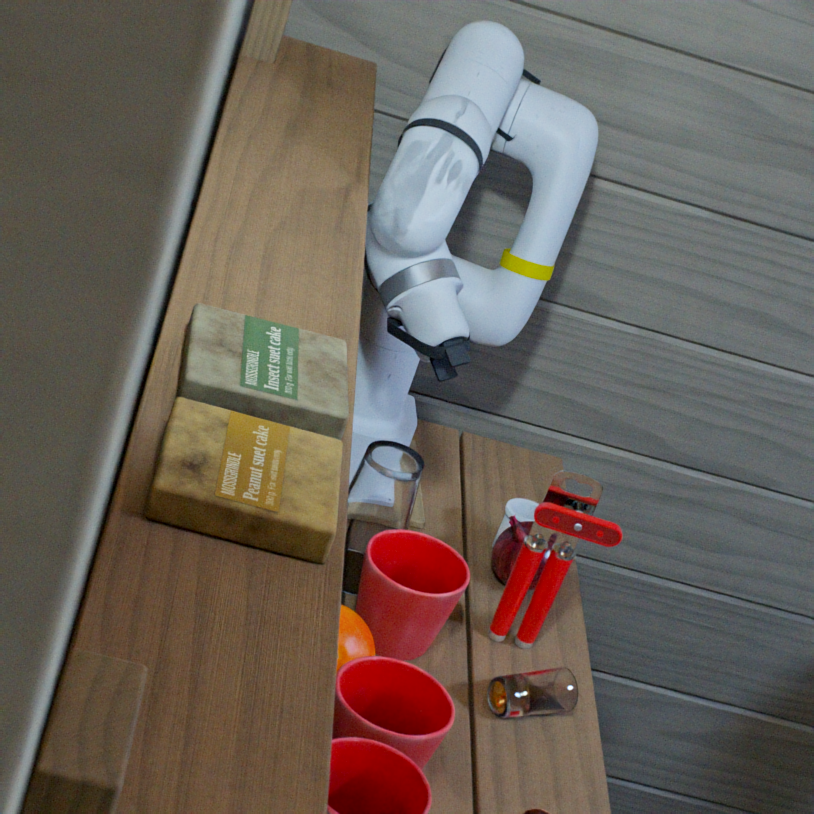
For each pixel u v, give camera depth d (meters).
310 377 1.265
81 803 0.784
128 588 1.038
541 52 2.045
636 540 2.363
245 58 1.883
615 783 2.562
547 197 1.872
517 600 1.830
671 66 2.052
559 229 1.886
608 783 2.562
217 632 1.028
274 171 1.643
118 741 0.804
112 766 0.790
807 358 2.231
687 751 2.533
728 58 2.047
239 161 1.638
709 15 2.023
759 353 2.229
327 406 1.236
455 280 1.702
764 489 2.331
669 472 2.312
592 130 1.873
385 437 1.980
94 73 0.163
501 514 2.084
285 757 0.953
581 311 2.208
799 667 2.461
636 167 2.111
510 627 1.855
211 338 1.270
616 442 2.291
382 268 1.705
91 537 0.232
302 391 1.244
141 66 0.163
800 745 2.526
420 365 2.240
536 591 1.830
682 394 2.257
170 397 1.239
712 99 2.071
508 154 1.895
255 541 1.108
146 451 1.170
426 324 1.686
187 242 1.461
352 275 1.501
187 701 0.968
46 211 0.169
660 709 2.498
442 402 2.270
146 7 0.160
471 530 2.034
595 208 2.137
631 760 2.542
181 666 0.992
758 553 2.371
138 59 0.162
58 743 0.792
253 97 1.791
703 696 2.486
